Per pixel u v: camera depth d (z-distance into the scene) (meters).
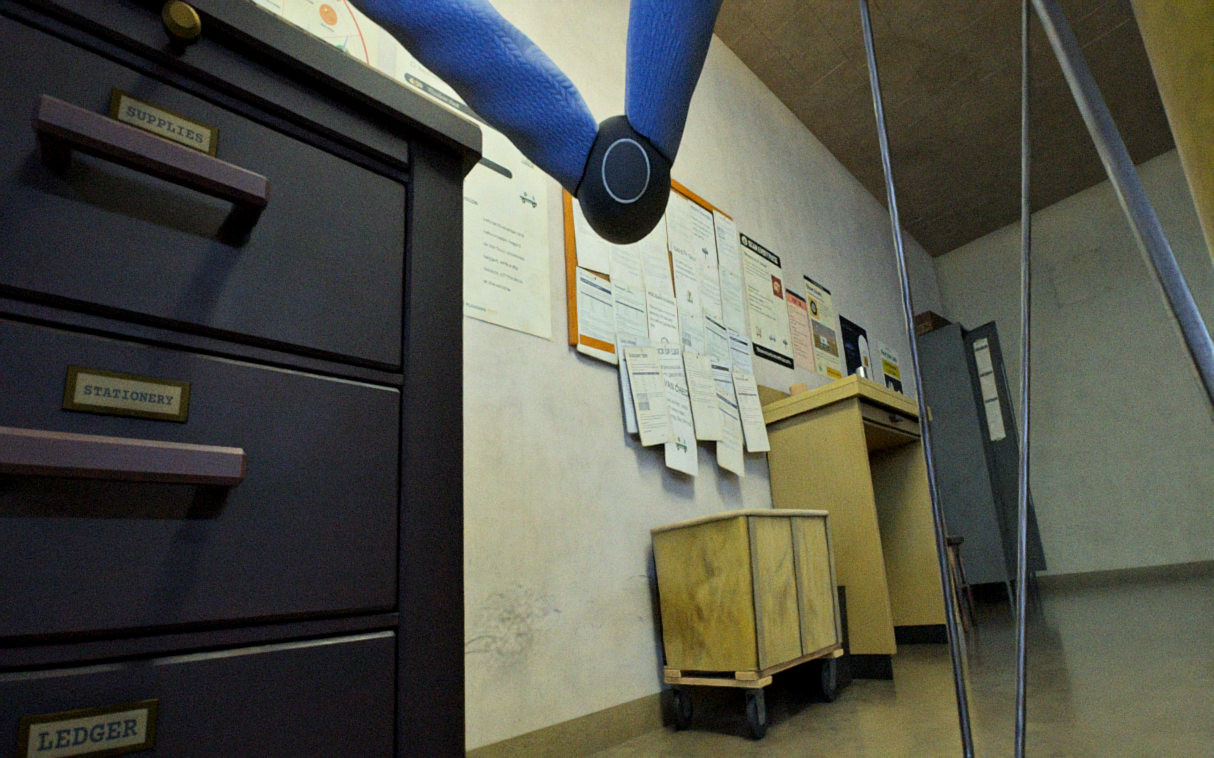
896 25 3.681
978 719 1.716
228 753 0.337
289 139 0.438
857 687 2.367
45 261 0.322
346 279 0.449
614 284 2.383
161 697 0.320
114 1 0.368
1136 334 5.255
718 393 2.742
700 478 2.579
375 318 0.460
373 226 0.474
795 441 2.889
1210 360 0.131
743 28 3.599
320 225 0.442
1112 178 0.158
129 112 0.363
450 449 0.485
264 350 0.398
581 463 2.085
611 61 2.732
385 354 0.460
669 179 0.669
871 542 2.549
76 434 0.291
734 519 1.909
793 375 3.447
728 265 3.091
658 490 2.358
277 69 0.444
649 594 2.200
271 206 0.418
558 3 2.528
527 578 1.821
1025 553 0.369
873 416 2.848
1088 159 5.209
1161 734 1.383
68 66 0.347
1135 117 4.734
